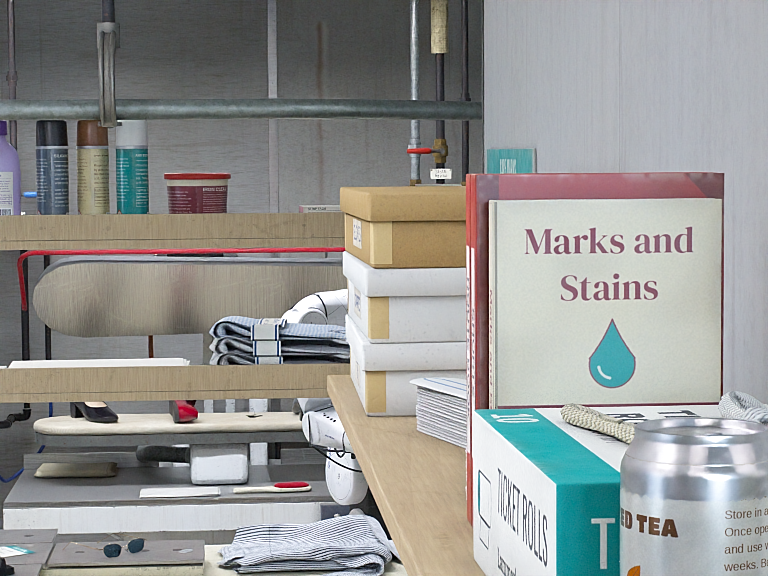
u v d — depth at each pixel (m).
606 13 1.777
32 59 6.828
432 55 6.943
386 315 1.685
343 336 3.909
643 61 1.624
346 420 1.699
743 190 1.316
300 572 4.348
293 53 6.901
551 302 1.146
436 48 5.820
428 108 3.374
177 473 6.315
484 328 1.167
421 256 1.679
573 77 1.948
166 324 6.308
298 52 6.902
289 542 4.589
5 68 6.822
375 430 1.615
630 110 1.678
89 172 3.933
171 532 6.201
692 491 0.772
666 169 1.544
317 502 5.893
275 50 6.893
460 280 1.684
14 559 4.264
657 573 0.781
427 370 1.697
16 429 6.915
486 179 1.161
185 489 5.949
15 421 6.913
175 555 4.296
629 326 1.151
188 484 6.104
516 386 1.148
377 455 1.482
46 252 6.092
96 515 5.839
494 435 1.018
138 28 6.850
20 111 3.161
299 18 6.894
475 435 1.087
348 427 1.672
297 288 6.250
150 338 6.525
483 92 2.615
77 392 3.855
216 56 6.880
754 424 0.813
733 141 1.341
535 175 1.163
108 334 6.318
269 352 3.901
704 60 1.418
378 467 1.426
